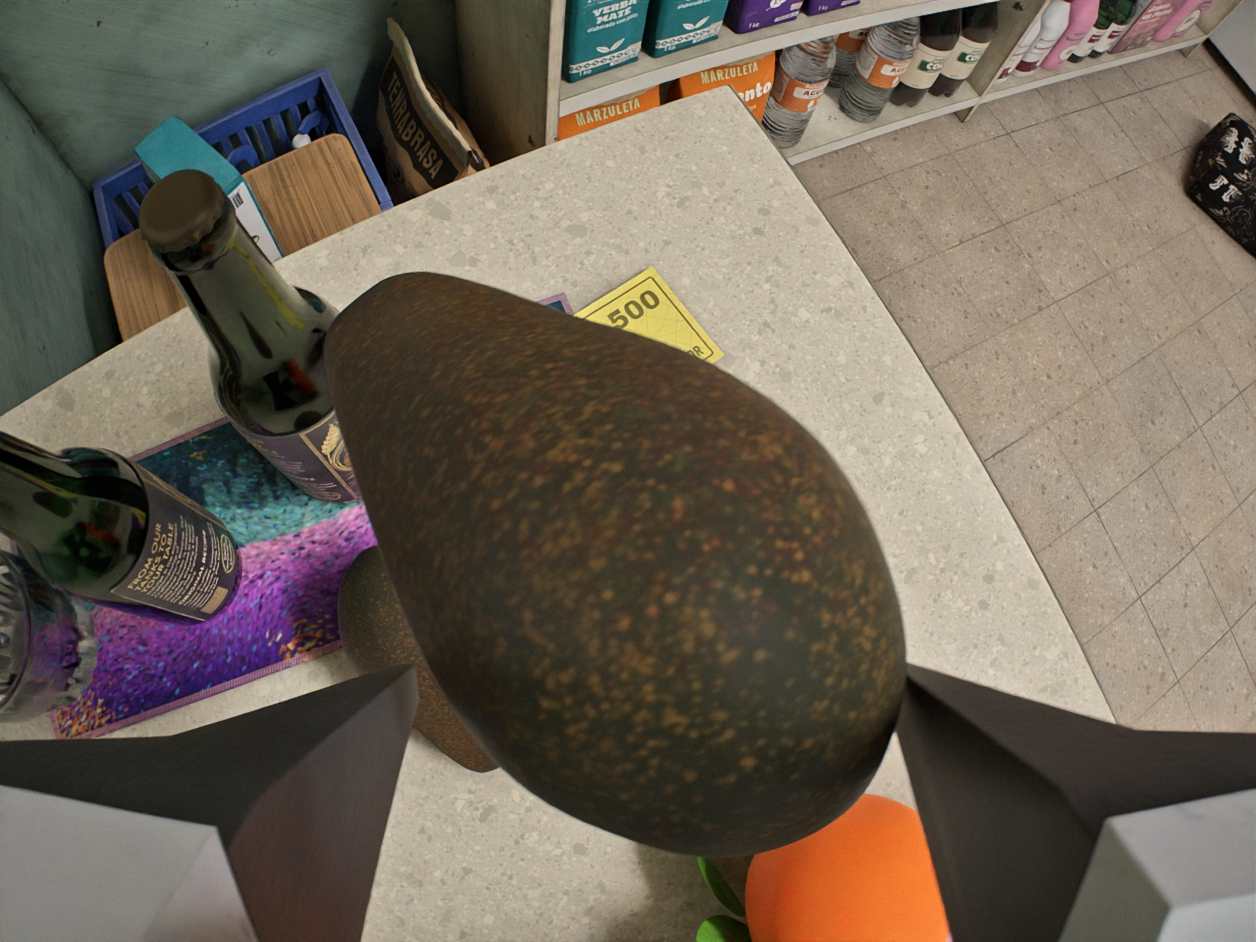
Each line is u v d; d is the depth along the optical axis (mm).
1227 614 1448
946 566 436
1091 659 1390
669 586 82
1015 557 442
